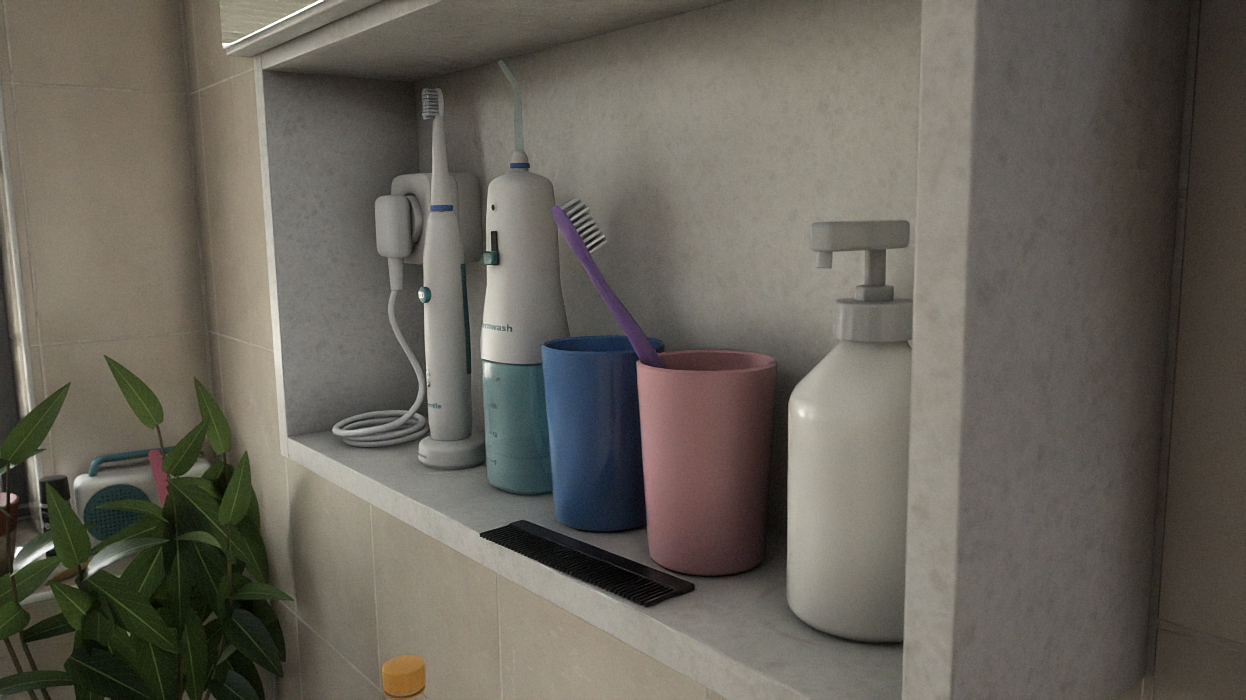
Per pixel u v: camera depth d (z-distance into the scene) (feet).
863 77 1.418
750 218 1.627
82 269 4.199
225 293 4.269
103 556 2.929
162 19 4.298
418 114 2.534
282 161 2.334
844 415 1.176
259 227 3.811
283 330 2.378
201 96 4.248
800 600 1.260
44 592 3.677
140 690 3.053
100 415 4.304
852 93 1.436
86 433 4.275
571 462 1.636
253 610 3.343
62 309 4.166
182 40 4.347
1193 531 1.173
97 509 4.044
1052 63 0.929
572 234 1.409
